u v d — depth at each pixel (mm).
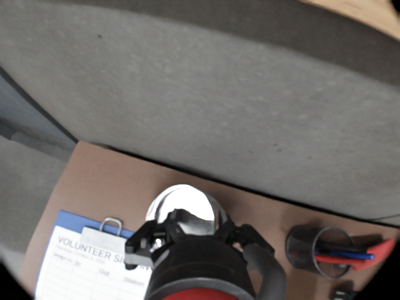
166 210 283
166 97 224
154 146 394
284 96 169
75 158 427
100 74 221
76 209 382
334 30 107
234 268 119
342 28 105
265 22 118
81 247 349
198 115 239
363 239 380
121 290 324
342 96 148
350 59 119
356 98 145
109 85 237
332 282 343
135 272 339
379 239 373
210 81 180
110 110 301
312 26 110
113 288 324
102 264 340
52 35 182
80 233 361
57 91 297
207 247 133
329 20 104
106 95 262
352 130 179
